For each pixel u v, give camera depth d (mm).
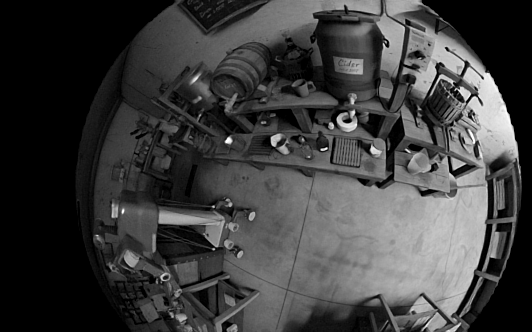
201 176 1863
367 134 873
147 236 425
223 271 1416
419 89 596
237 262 1384
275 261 1268
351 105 505
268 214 1394
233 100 663
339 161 873
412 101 586
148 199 489
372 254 1030
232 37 495
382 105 559
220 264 1382
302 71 652
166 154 2014
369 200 1144
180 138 1554
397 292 835
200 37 394
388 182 895
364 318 832
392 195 1086
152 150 1539
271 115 1140
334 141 932
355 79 452
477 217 587
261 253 1327
